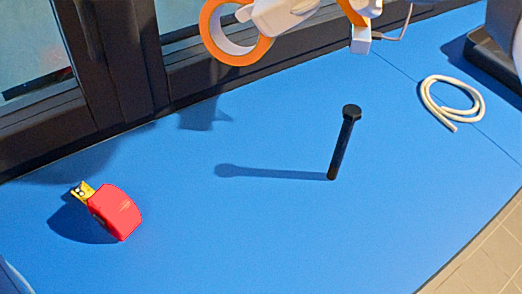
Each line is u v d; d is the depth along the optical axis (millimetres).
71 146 572
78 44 445
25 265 451
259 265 457
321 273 448
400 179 546
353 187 537
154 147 593
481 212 501
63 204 518
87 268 452
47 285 434
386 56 773
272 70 716
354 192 531
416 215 502
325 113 646
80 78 480
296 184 542
